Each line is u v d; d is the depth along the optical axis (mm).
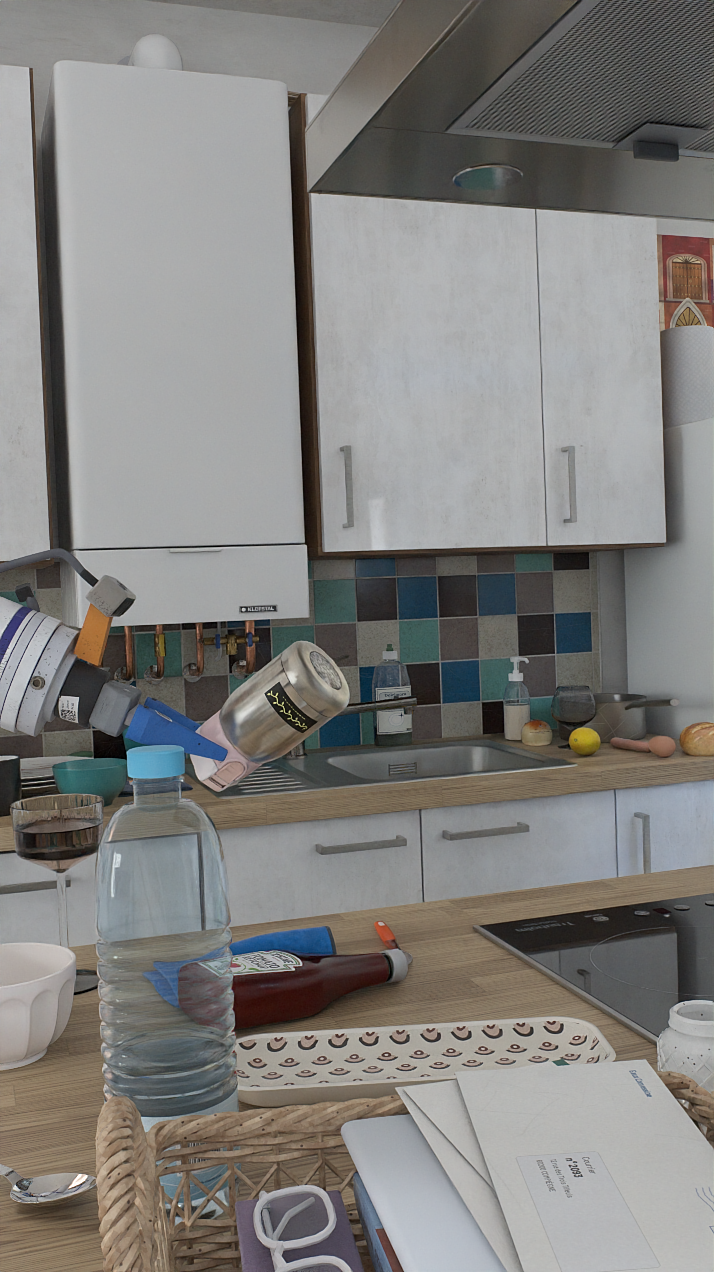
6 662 941
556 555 2922
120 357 2210
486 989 1075
